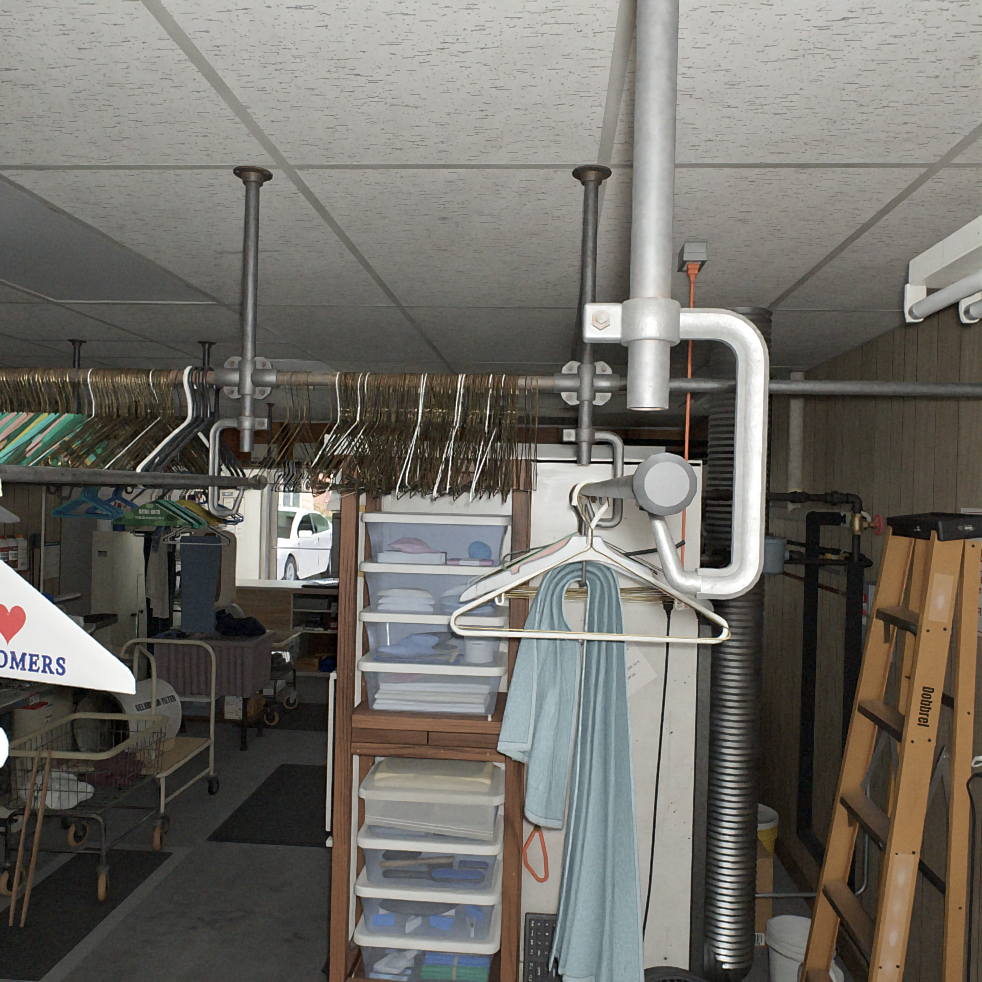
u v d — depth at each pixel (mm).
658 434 7874
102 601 6400
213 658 4964
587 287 1596
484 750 1879
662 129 529
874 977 2264
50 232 2106
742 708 2738
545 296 2650
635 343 535
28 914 3560
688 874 2142
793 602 4198
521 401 5713
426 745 1891
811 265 2220
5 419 1646
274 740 6098
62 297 2852
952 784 2290
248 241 1644
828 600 3673
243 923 3544
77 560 6368
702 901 2327
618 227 1941
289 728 6395
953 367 2576
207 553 5110
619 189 1699
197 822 4587
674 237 2005
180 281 2562
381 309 2904
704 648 2324
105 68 1259
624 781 1534
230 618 6038
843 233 1945
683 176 1621
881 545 3101
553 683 1513
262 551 10373
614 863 1551
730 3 1049
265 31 1141
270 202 1829
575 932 1522
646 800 2149
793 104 1315
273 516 10519
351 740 1903
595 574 1547
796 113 1346
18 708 4259
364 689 2152
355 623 1919
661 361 531
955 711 2302
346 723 1900
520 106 1345
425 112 1375
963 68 1194
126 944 3360
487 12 1082
